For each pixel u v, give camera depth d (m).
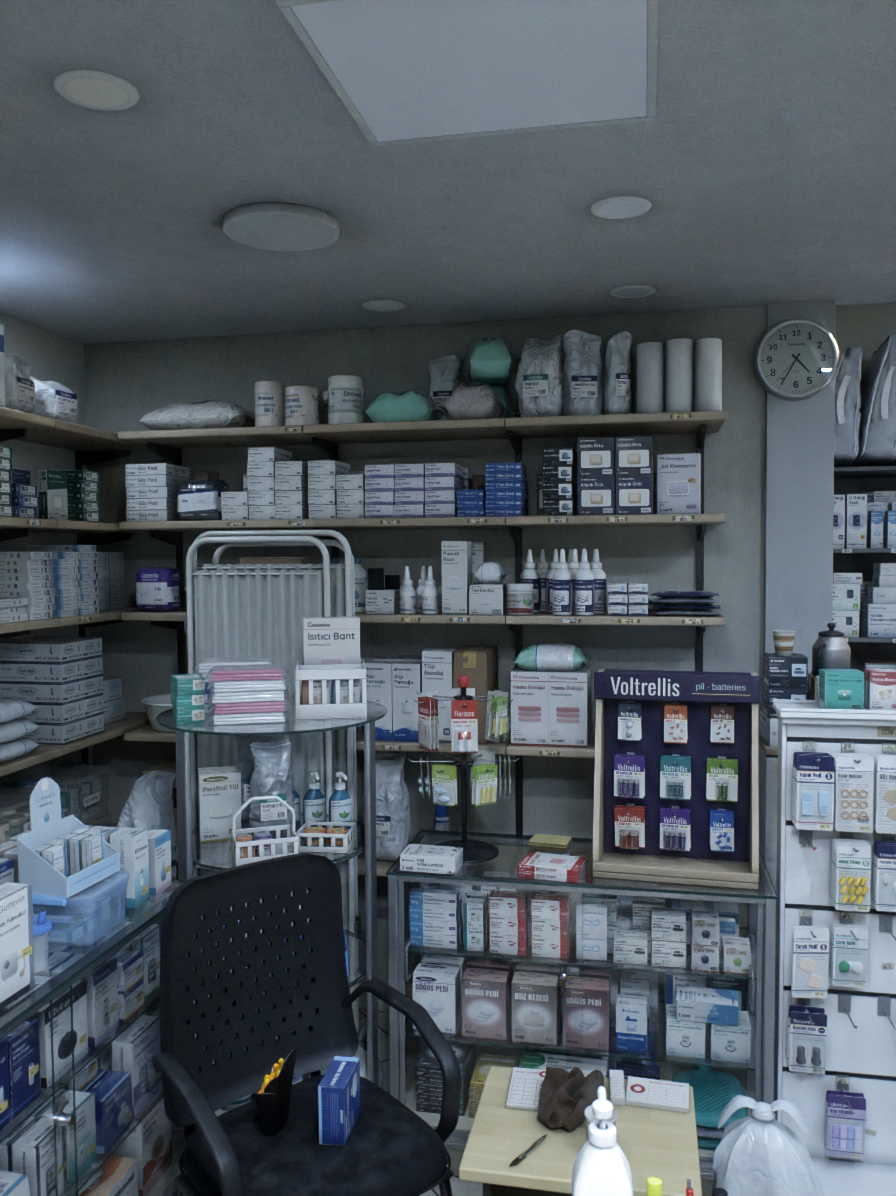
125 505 3.758
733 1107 2.119
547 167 2.079
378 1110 2.152
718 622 2.991
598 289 3.038
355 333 3.540
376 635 3.573
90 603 3.276
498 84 1.641
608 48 1.525
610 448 3.066
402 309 3.273
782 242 2.584
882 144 1.964
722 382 3.285
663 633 3.361
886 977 2.495
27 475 3.221
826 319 3.172
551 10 1.417
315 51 1.527
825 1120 2.511
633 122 1.863
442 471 3.176
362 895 3.628
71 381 3.680
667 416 2.996
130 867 2.319
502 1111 2.173
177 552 3.707
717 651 3.327
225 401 3.655
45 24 1.504
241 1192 1.783
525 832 3.491
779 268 2.820
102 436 3.292
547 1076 2.256
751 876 2.485
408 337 3.500
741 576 3.300
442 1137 2.129
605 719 2.742
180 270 2.810
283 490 3.287
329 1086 2.016
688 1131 2.091
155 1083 2.430
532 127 1.807
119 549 3.771
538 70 1.594
